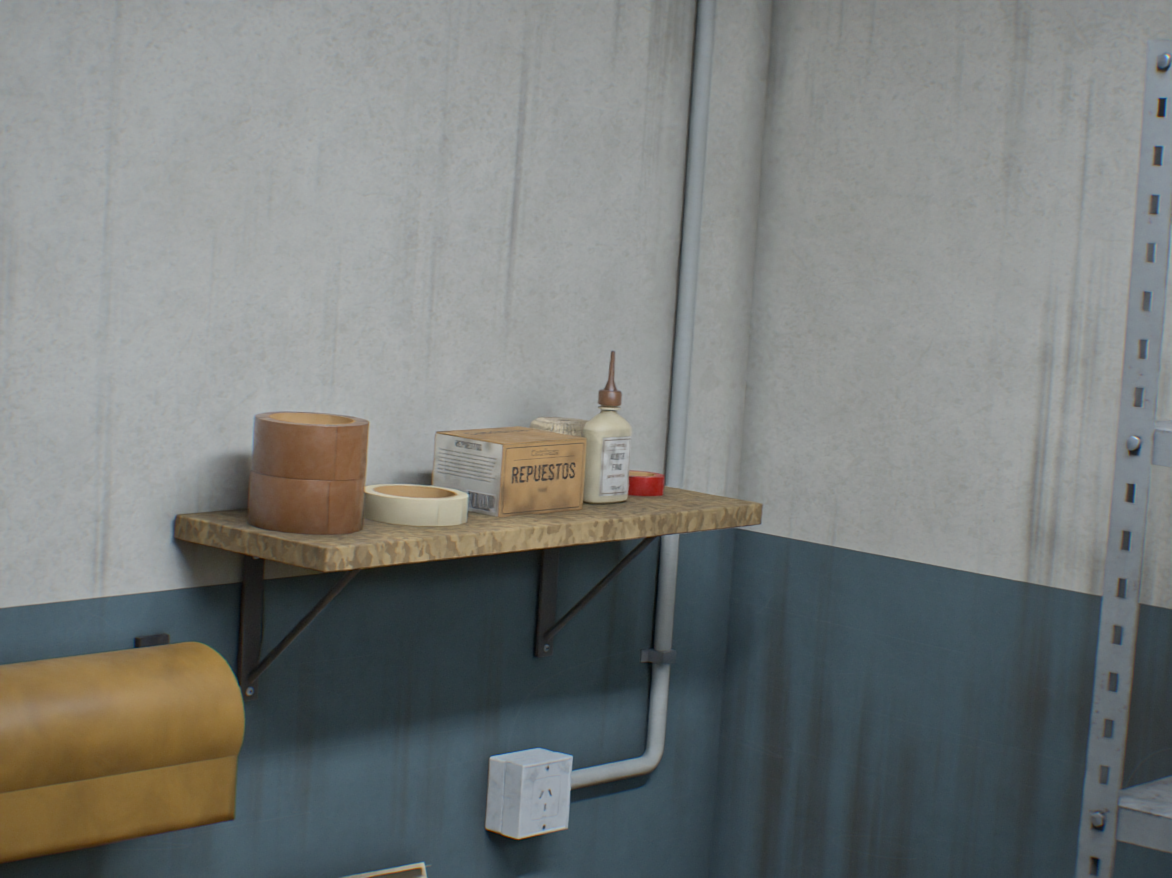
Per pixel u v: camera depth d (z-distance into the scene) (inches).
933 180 122.28
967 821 122.63
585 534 109.79
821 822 127.66
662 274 123.95
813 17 125.90
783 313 127.74
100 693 95.89
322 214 108.45
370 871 114.94
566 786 120.49
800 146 126.70
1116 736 96.66
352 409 110.97
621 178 121.13
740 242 127.73
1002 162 120.00
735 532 130.04
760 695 129.55
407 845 116.39
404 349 112.69
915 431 123.50
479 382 116.16
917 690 124.03
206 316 104.73
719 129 125.63
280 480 102.02
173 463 104.43
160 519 104.29
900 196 123.41
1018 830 120.98
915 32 122.48
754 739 129.88
